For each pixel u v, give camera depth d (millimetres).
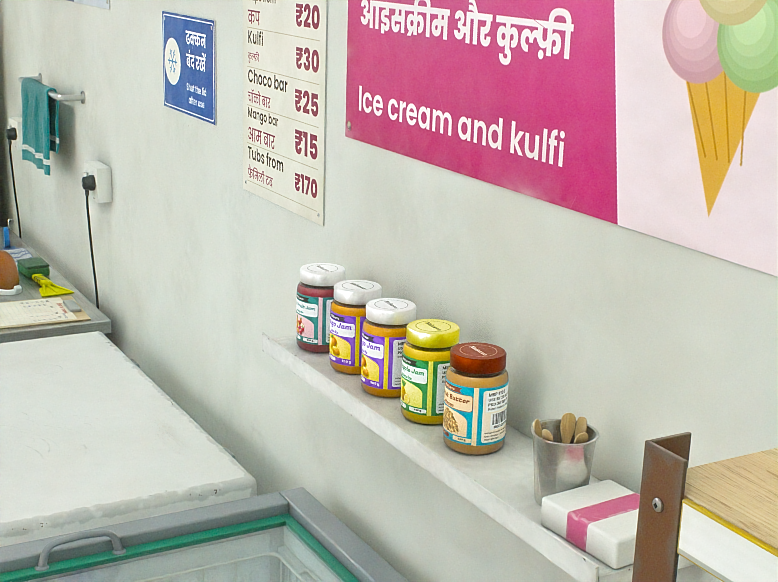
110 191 3112
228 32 2338
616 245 1409
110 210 3143
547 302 1538
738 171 1227
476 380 1512
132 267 3032
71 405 2508
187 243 2666
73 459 2253
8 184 4147
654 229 1344
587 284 1463
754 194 1211
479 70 1607
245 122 2305
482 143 1620
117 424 2418
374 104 1864
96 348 2853
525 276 1573
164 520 2008
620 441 1441
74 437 2350
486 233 1641
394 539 1969
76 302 3221
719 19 1227
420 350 1608
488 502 1417
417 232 1800
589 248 1453
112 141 3063
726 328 1270
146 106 2806
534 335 1570
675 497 668
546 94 1487
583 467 1381
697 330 1308
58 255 3660
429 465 1528
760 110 1193
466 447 1536
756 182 1207
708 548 648
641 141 1347
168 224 2762
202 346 2654
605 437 1465
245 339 2433
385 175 1865
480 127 1620
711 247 1271
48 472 2196
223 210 2461
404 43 1767
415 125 1765
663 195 1326
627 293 1401
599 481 1478
